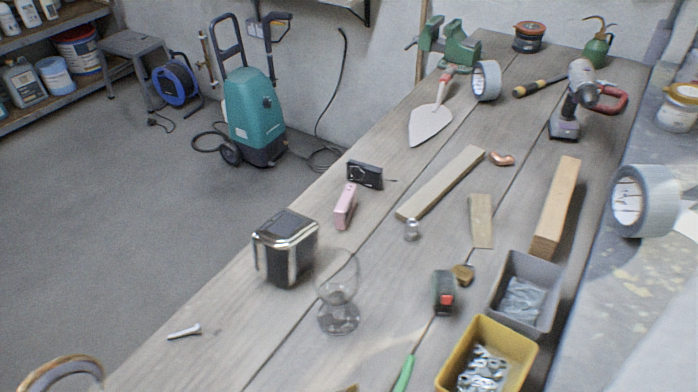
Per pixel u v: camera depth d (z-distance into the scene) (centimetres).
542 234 93.5
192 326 87.0
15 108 296.1
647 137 98.4
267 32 233.6
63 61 301.1
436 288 84.8
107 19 338.1
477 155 120.9
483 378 77.1
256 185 255.1
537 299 88.3
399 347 83.2
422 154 125.2
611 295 69.0
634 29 162.9
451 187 114.5
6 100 301.8
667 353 24.9
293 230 88.4
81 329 189.8
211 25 220.1
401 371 80.0
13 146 285.9
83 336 187.4
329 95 261.8
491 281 93.6
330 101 254.5
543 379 78.4
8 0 285.3
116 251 220.9
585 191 113.2
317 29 238.9
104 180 260.3
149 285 205.8
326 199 112.5
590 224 105.0
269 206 242.4
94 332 188.7
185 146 283.1
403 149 127.0
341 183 116.9
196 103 320.4
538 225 95.3
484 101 144.9
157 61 334.9
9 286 206.6
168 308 196.7
